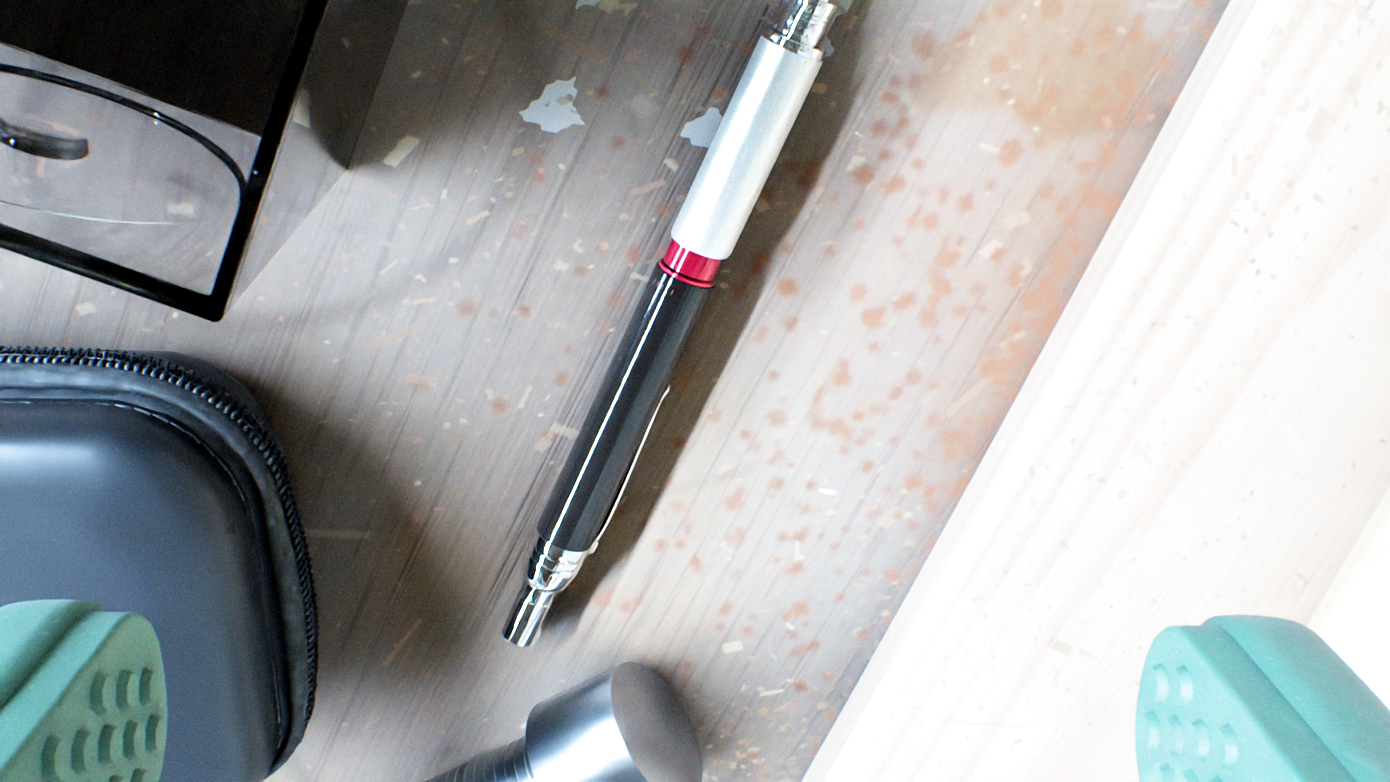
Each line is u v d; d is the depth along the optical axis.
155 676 0.102
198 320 0.253
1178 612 0.264
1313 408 0.247
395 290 0.251
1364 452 0.251
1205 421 0.247
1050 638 0.266
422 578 0.277
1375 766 0.082
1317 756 0.084
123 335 0.254
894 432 0.265
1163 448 0.249
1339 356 0.242
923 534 0.274
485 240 0.248
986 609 0.263
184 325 0.253
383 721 0.292
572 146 0.241
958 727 0.275
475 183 0.243
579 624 0.282
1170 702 0.102
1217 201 0.230
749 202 0.236
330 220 0.246
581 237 0.248
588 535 0.262
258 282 0.250
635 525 0.273
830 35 0.233
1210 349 0.241
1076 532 0.256
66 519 0.219
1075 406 0.246
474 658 0.285
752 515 0.272
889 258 0.250
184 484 0.221
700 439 0.265
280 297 0.252
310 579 0.251
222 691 0.236
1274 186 0.229
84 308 0.252
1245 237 0.233
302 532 0.248
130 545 0.222
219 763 0.241
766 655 0.286
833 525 0.273
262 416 0.250
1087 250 0.250
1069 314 0.249
